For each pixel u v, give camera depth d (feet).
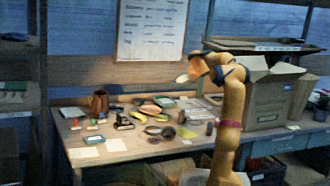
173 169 8.759
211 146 6.780
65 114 7.226
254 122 7.440
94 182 8.653
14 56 5.479
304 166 10.326
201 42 8.928
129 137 6.597
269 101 7.455
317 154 10.916
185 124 7.503
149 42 8.377
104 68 8.117
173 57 8.832
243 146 7.394
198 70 6.833
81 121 7.088
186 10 8.537
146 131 6.803
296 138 8.003
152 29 8.295
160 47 8.562
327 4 10.761
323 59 11.570
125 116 7.591
